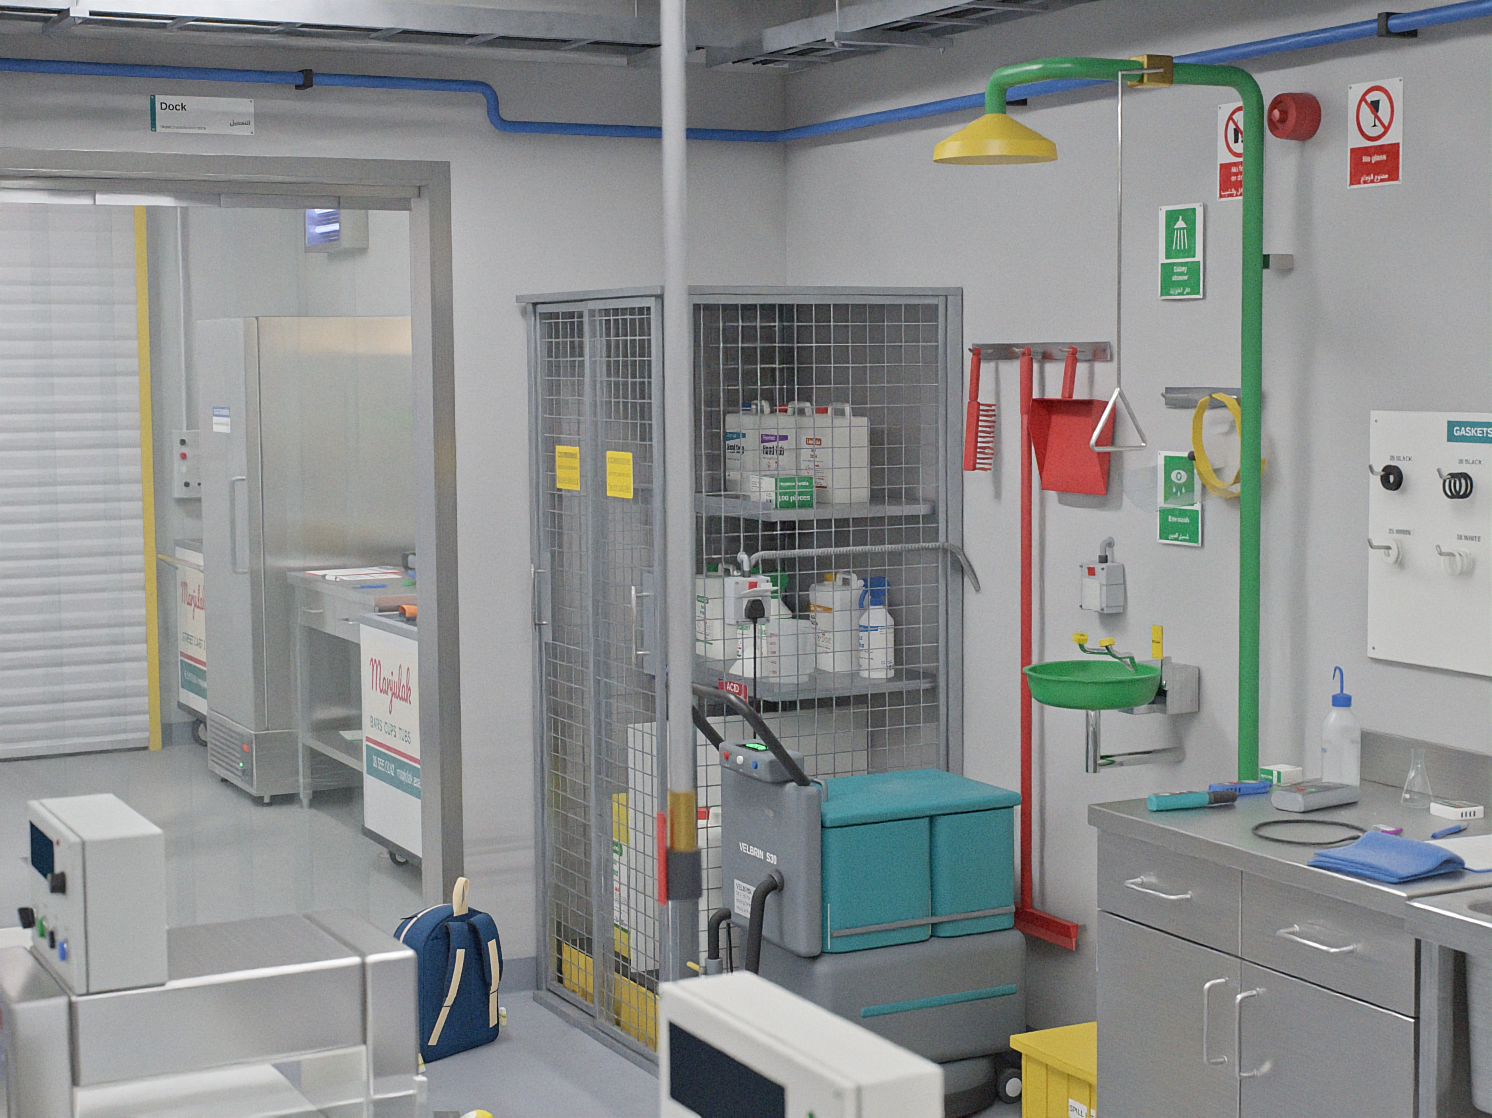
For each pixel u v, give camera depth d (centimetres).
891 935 524.6
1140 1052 429.5
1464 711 437.8
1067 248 543.9
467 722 630.8
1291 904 390.2
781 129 662.2
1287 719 482.5
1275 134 467.6
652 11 625.3
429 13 563.3
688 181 650.0
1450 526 436.6
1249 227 470.6
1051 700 494.2
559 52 614.0
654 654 558.8
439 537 623.2
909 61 602.0
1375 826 410.5
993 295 572.3
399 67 610.0
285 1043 266.6
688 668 236.6
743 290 556.1
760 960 539.4
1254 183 469.6
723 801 543.7
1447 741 442.0
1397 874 369.8
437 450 621.2
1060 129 544.3
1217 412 498.1
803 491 581.2
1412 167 443.5
